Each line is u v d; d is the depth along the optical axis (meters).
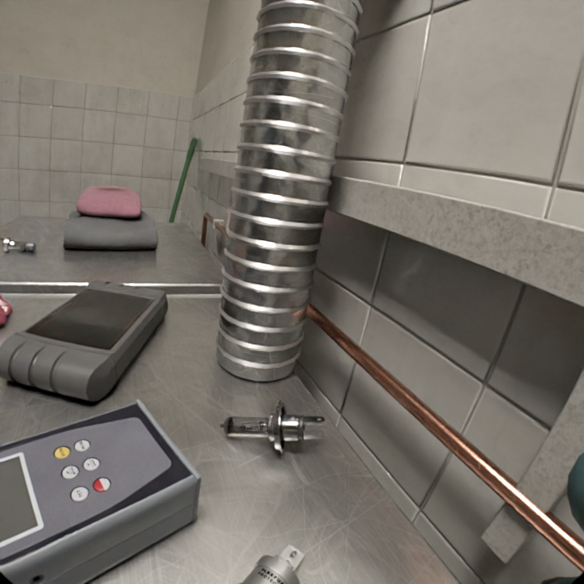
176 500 0.176
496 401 0.226
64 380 0.265
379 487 0.250
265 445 0.280
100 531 0.140
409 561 0.188
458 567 0.236
